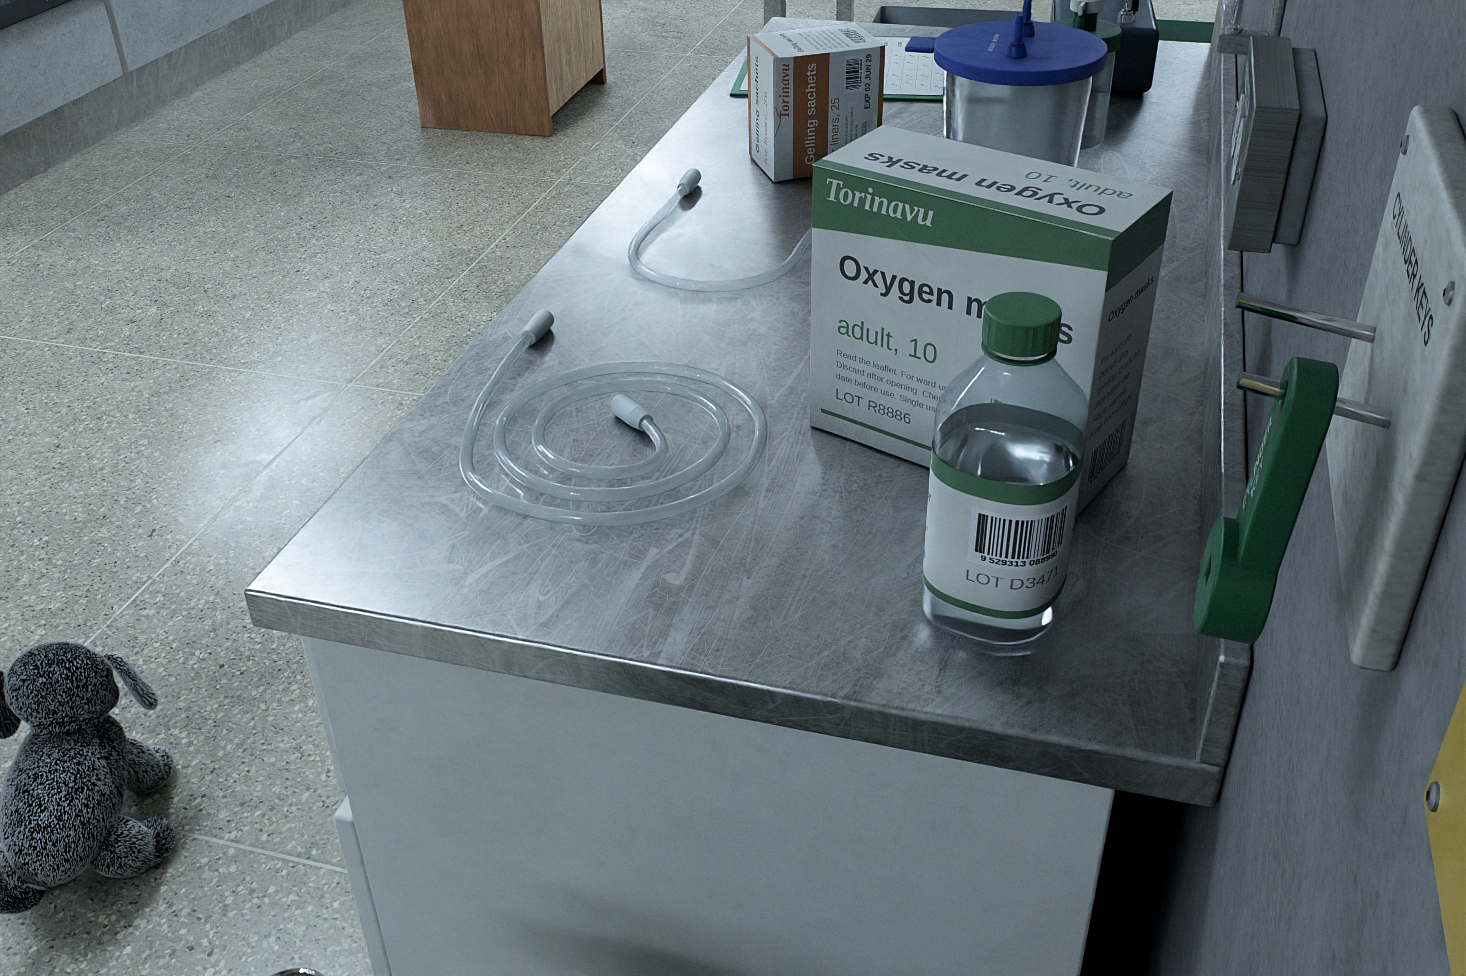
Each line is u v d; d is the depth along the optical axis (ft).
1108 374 2.714
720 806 2.705
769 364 3.419
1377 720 1.288
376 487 3.006
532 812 2.880
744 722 2.561
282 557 2.804
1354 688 1.406
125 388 9.228
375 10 16.708
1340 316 1.819
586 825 2.854
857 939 2.807
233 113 13.732
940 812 2.544
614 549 2.802
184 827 6.028
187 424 8.828
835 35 4.332
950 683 2.453
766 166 4.421
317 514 2.926
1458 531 1.109
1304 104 2.261
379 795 2.997
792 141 4.321
